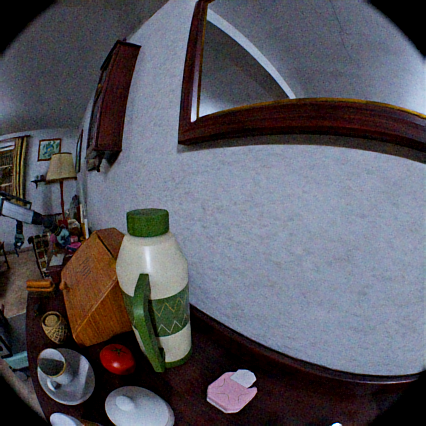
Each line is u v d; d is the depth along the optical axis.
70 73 0.790
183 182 0.336
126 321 0.280
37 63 0.366
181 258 0.215
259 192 0.232
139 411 0.080
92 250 0.381
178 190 0.350
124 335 0.276
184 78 0.261
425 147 0.054
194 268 0.349
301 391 0.142
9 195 0.385
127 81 0.485
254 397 0.153
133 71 0.485
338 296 0.165
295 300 0.209
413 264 0.087
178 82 0.313
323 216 0.177
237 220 0.263
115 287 0.261
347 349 0.141
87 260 0.355
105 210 0.805
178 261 0.207
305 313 0.198
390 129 0.084
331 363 0.156
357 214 0.146
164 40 0.337
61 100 1.195
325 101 0.132
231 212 0.269
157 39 0.365
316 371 0.149
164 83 0.349
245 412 0.124
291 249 0.210
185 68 0.256
